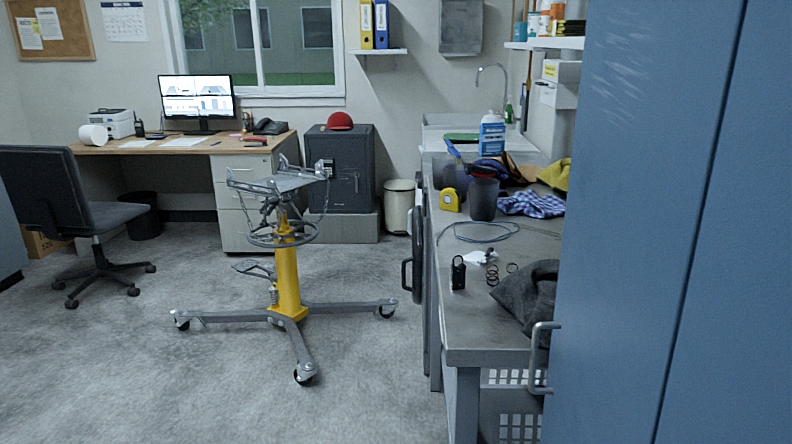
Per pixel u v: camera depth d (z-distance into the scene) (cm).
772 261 28.4
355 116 370.1
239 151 307.2
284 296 243.4
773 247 28.3
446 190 140.5
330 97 364.8
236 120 374.1
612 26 51.1
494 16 343.4
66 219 254.4
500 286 89.8
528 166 176.5
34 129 381.7
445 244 118.9
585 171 59.1
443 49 341.6
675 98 38.9
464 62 354.4
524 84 275.1
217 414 194.4
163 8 347.5
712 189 34.1
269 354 231.3
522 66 307.7
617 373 49.8
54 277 310.5
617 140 49.9
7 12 351.0
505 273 103.8
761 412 29.3
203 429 187.0
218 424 189.3
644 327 44.0
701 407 35.4
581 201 60.5
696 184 36.0
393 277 304.7
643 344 44.2
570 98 176.0
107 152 310.3
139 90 368.9
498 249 115.7
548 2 208.3
